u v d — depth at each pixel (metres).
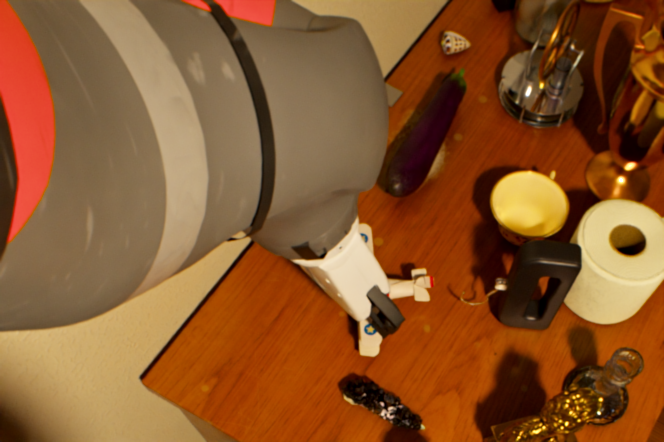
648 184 0.834
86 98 0.185
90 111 0.186
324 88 0.324
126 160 0.207
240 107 0.277
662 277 0.691
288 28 0.362
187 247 0.273
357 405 0.712
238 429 0.691
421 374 0.730
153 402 0.780
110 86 0.203
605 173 0.823
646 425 0.736
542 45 0.889
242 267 0.750
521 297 0.690
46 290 0.187
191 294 0.729
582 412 0.577
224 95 0.269
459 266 0.777
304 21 0.369
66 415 0.638
